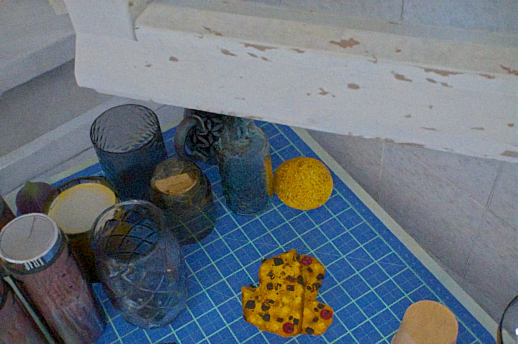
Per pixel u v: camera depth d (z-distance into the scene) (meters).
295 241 0.743
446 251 0.836
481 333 0.656
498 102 0.364
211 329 0.678
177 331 0.679
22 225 0.570
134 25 0.412
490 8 0.574
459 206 0.763
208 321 0.684
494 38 0.367
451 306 0.677
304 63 0.389
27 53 0.743
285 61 0.392
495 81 0.358
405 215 0.869
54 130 0.878
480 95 0.366
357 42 0.376
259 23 0.390
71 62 0.837
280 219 0.765
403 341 0.608
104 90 0.437
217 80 0.408
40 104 0.844
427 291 0.690
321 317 0.660
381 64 0.372
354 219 0.757
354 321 0.673
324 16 0.392
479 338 0.652
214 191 0.800
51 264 0.560
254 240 0.747
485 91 0.365
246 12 0.400
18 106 0.825
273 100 0.400
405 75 0.373
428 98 0.374
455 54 0.362
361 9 0.715
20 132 0.850
